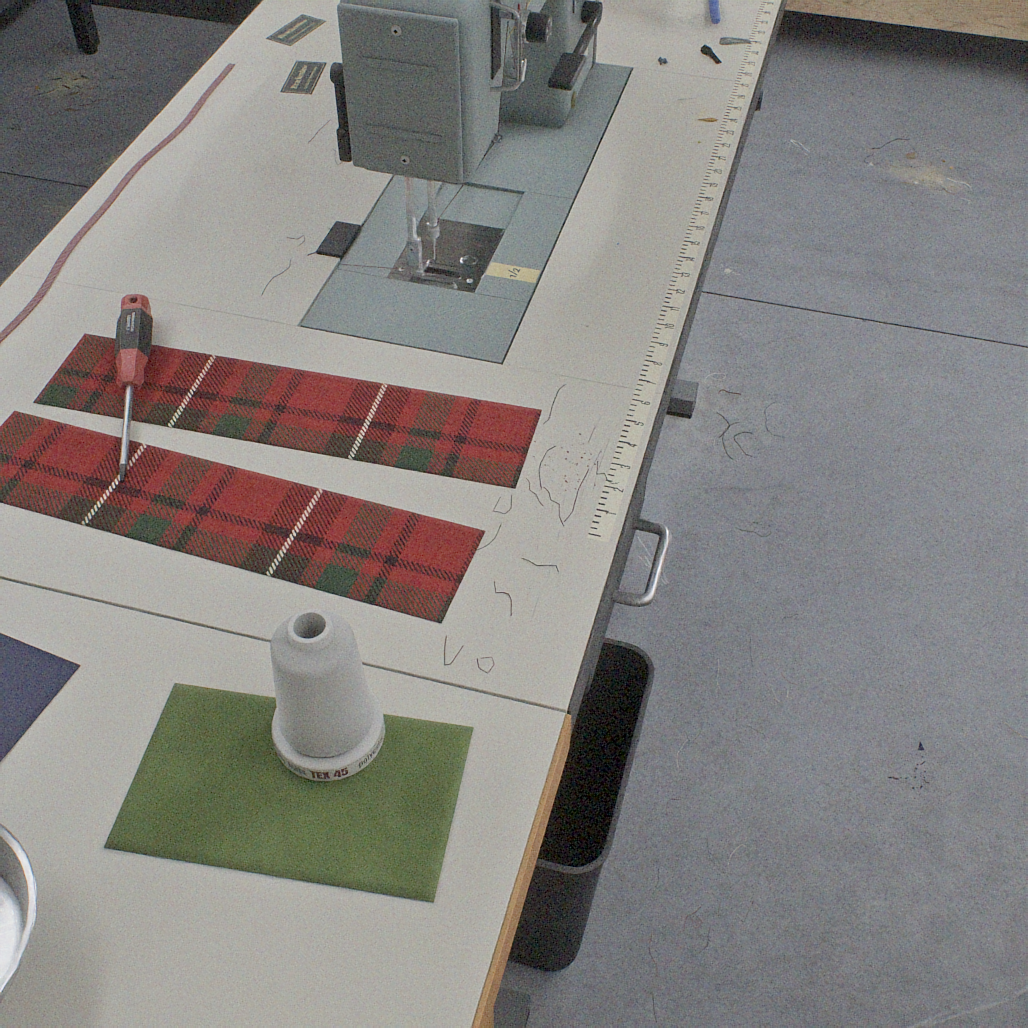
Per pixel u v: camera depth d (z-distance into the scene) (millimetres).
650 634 1806
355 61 933
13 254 2428
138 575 889
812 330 2277
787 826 1598
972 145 2706
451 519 926
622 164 1254
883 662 1773
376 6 908
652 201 1210
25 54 2970
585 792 1614
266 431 988
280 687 731
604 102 1337
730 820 1604
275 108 1327
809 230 2490
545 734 800
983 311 2316
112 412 1003
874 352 2235
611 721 1501
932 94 2854
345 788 771
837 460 2049
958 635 1806
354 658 729
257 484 949
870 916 1517
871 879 1549
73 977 692
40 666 834
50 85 2871
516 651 844
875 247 2451
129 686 824
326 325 1080
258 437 983
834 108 2810
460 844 748
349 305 1099
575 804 1614
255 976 693
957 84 2885
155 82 2882
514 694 821
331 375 1034
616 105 1342
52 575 889
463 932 710
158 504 934
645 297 1108
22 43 3007
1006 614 1833
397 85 938
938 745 1681
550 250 1156
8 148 2688
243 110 1324
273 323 1082
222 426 992
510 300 1104
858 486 2009
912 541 1929
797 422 2110
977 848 1578
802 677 1755
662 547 1015
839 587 1866
